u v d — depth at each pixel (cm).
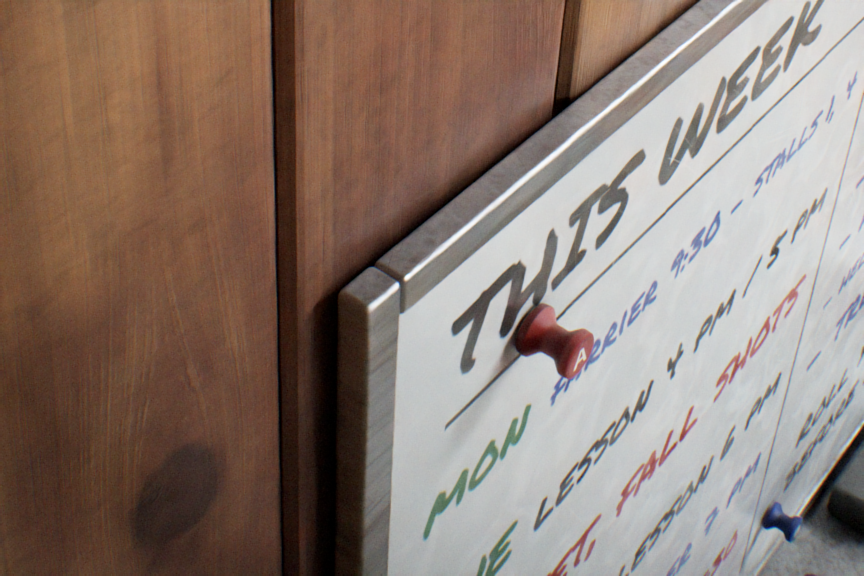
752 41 58.4
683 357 67.9
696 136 57.4
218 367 37.9
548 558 63.2
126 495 36.7
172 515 38.9
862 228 87.9
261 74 34.4
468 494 52.6
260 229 36.9
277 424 41.7
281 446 43.2
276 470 42.6
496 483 54.5
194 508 39.6
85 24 29.0
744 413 81.9
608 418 62.3
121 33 29.9
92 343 33.2
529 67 45.8
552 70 47.2
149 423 36.3
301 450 43.5
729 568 95.2
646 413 66.6
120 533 37.2
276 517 43.7
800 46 63.8
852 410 109.2
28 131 28.9
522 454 55.5
